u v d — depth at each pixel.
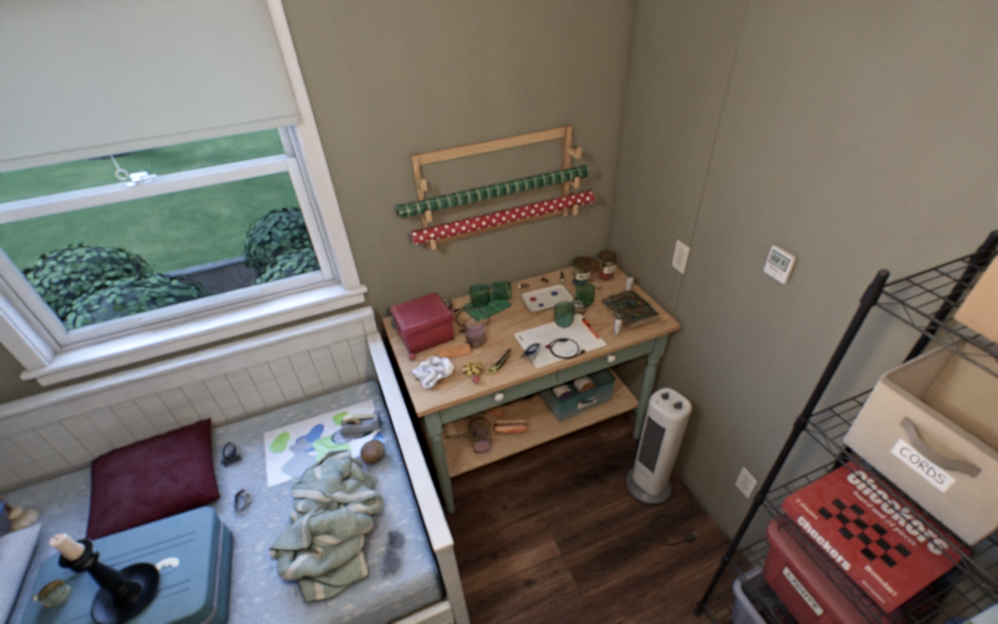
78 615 1.293
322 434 1.909
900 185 1.095
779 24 1.248
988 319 0.764
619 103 1.914
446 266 2.051
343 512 1.477
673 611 1.873
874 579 1.107
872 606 1.220
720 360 1.820
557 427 2.280
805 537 1.236
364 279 1.939
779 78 1.290
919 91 1.013
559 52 1.708
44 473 1.815
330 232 1.759
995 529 0.843
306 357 1.959
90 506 1.618
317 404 2.029
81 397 1.692
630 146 1.957
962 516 0.883
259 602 1.450
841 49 1.129
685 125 1.648
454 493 2.288
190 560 1.394
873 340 1.255
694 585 1.940
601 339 1.913
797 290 1.423
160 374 1.741
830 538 1.180
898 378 0.980
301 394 2.058
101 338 1.736
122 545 1.436
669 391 1.945
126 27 1.229
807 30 1.188
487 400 1.834
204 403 1.903
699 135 1.603
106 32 1.220
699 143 1.613
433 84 1.611
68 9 1.172
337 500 1.549
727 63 1.422
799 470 1.613
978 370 1.012
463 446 2.220
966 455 0.843
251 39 1.338
